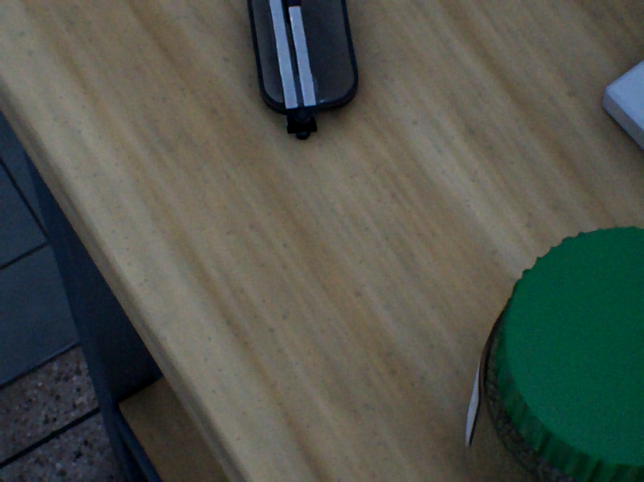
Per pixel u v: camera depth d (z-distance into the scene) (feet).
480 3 1.944
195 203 1.837
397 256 1.813
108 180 1.847
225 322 1.781
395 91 1.896
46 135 1.869
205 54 1.913
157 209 1.834
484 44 1.922
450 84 1.900
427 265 1.809
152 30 1.925
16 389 4.749
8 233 4.930
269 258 1.811
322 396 1.748
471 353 1.769
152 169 1.853
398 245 1.819
